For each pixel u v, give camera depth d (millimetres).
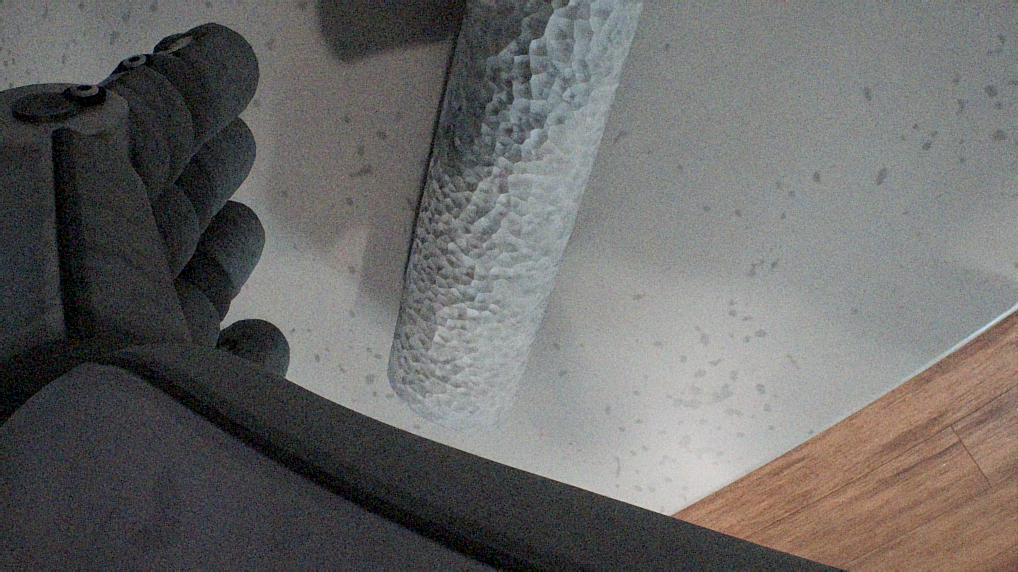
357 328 214
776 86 156
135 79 62
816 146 160
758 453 200
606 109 144
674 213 176
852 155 159
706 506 1332
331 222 200
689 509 1344
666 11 155
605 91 140
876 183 160
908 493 1215
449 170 149
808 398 189
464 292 157
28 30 196
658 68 161
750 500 1302
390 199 192
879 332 176
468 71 140
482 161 143
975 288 164
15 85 206
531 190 145
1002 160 149
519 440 218
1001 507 1181
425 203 159
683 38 157
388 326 211
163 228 83
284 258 209
